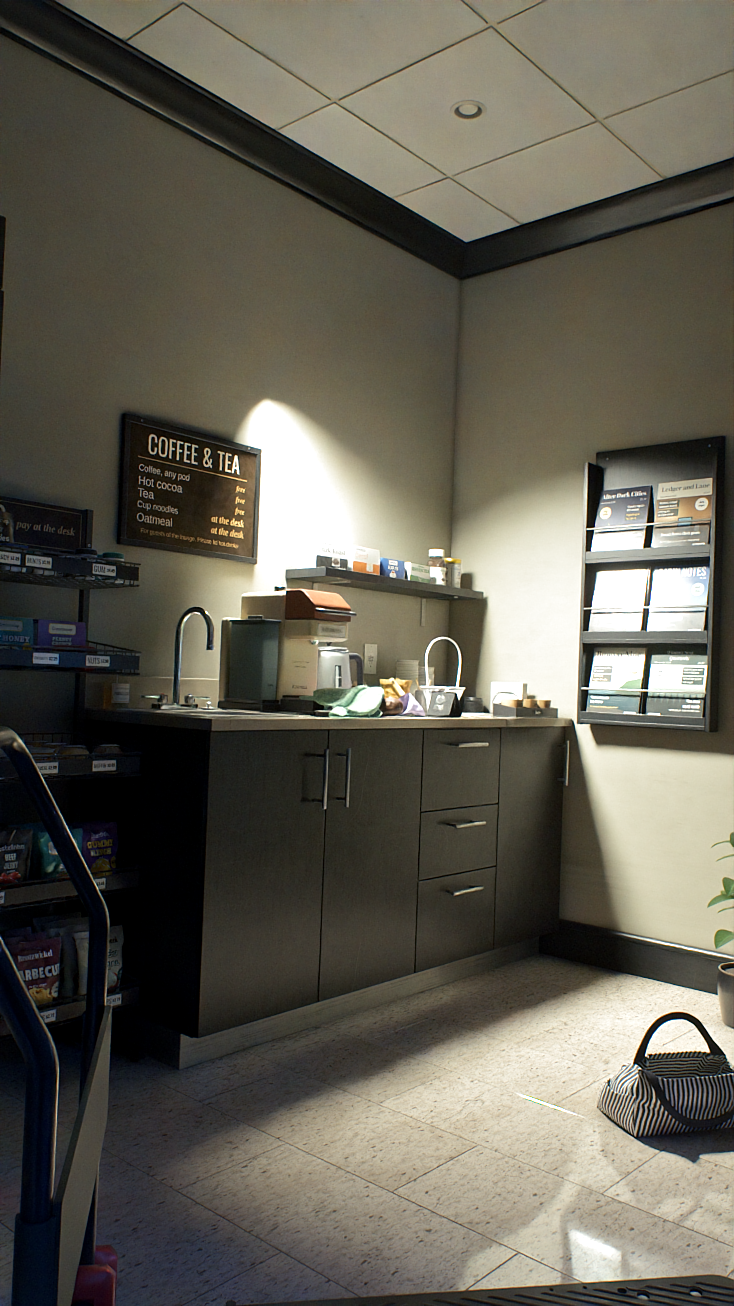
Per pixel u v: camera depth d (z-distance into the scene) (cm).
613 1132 237.8
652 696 365.8
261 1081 260.1
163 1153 219.0
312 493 373.2
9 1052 273.3
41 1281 80.4
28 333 287.7
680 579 363.7
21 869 247.8
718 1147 231.9
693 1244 190.6
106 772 264.1
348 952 301.8
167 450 322.9
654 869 368.5
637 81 309.9
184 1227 189.9
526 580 410.4
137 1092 250.3
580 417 397.4
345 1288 172.9
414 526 417.7
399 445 410.0
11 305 283.8
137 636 316.3
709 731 348.7
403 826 320.3
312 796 289.8
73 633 281.2
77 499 300.0
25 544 281.5
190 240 330.3
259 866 274.9
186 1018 262.7
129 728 284.8
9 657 245.7
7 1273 173.3
